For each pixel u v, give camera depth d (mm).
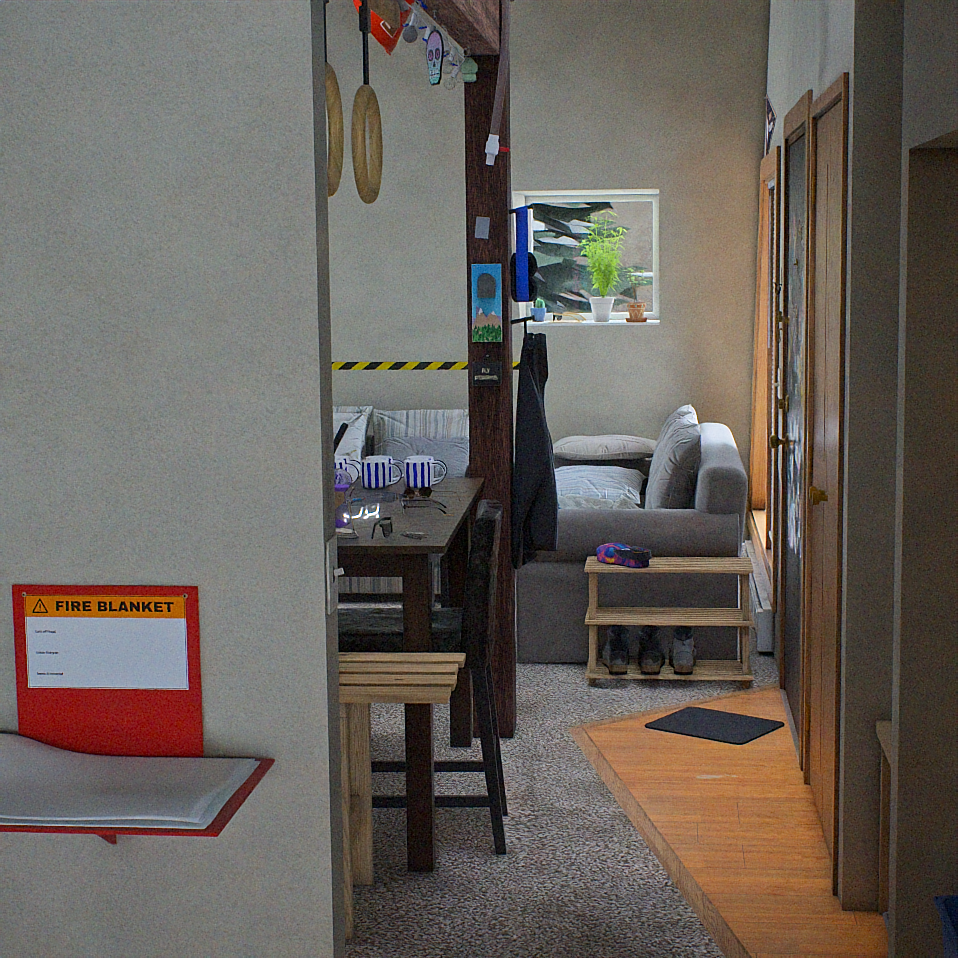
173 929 2804
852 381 4260
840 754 4468
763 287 8275
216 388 2685
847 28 4309
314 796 2751
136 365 2693
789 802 5296
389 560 4650
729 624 6624
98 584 2744
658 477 7232
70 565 2745
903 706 3341
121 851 2796
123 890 2804
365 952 4206
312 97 2613
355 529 4847
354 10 7719
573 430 9115
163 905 2800
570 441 8717
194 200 2651
